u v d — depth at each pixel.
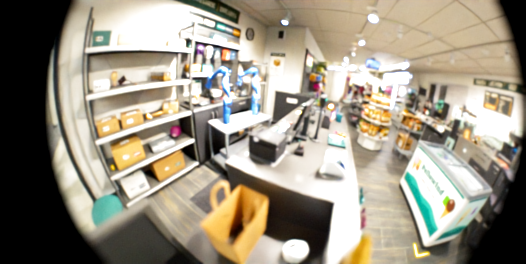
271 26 3.337
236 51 2.517
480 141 0.808
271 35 3.392
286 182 0.624
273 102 3.756
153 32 0.990
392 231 0.876
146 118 1.019
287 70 3.444
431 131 2.739
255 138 0.764
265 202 0.498
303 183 0.628
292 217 0.631
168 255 0.257
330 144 1.044
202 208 1.096
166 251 0.258
